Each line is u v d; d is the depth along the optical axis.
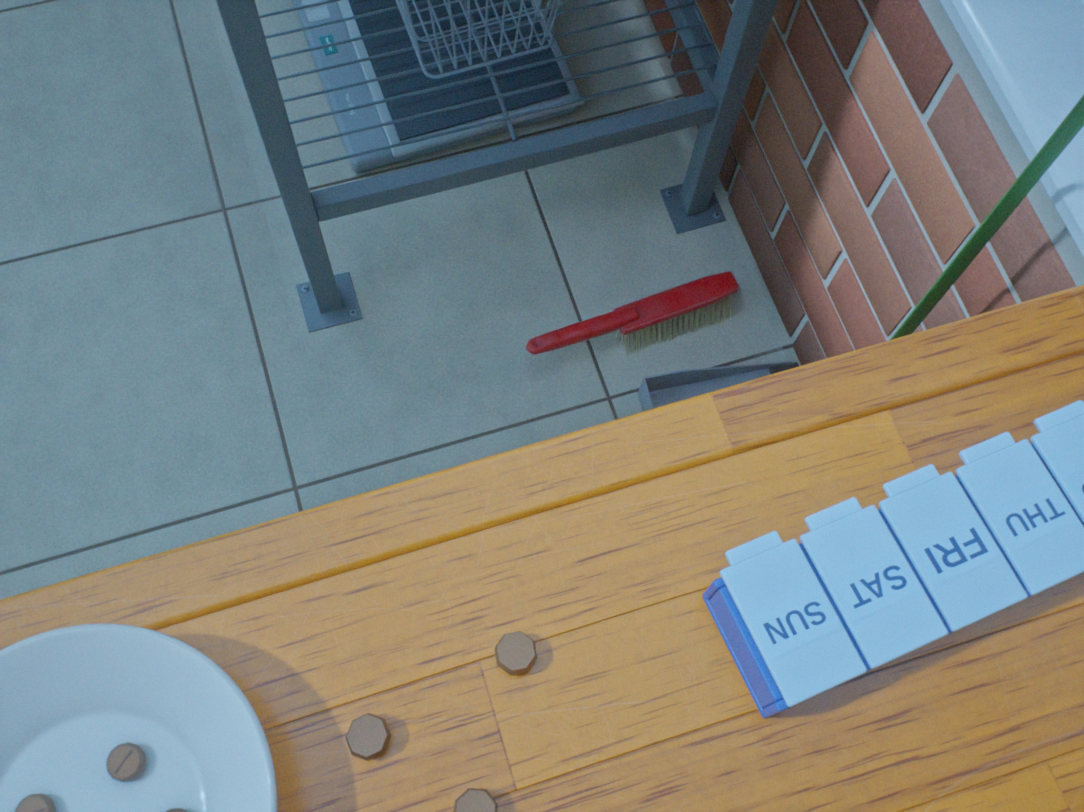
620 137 1.236
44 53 1.515
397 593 0.351
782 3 1.163
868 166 1.078
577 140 1.218
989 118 0.883
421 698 0.339
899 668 0.347
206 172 1.454
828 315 1.256
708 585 0.355
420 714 0.337
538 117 1.479
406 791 0.329
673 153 1.489
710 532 0.362
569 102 1.232
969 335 0.391
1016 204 0.791
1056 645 0.352
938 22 0.914
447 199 1.452
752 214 1.390
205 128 1.480
